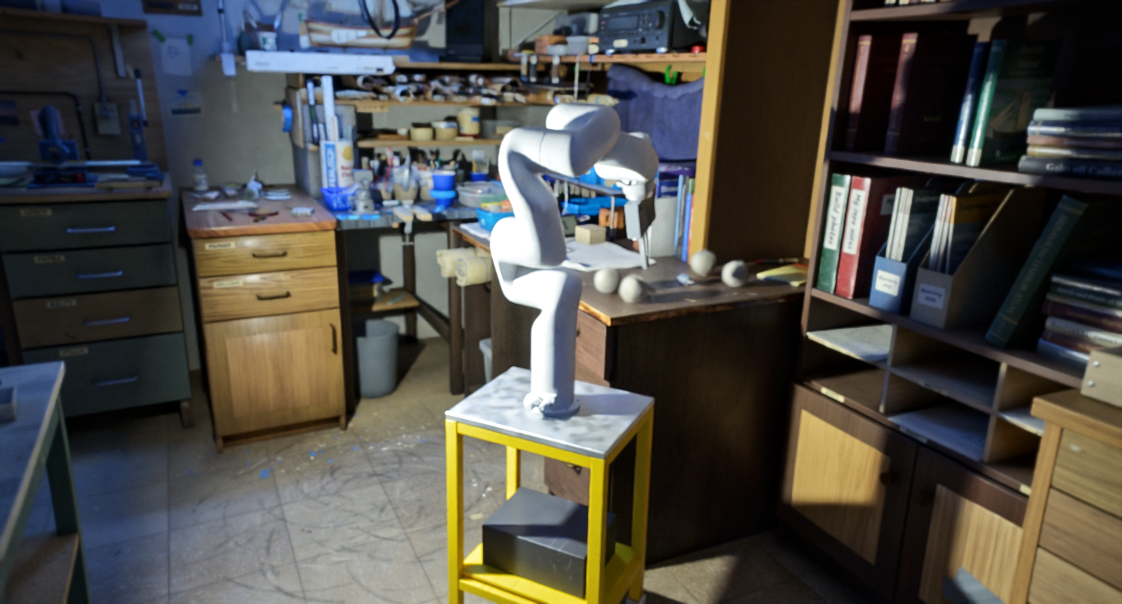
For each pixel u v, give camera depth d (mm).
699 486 2121
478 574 1722
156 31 3015
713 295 2017
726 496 2177
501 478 2540
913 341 1836
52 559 1388
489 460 2653
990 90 1572
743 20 2112
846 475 1947
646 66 3001
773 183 2316
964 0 1588
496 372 2716
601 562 1541
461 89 3192
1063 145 1463
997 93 1576
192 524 2285
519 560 1701
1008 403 1613
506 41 3606
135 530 2259
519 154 1416
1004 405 1609
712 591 2025
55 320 2578
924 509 1755
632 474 2006
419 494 2442
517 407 1650
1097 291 1446
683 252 2378
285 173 3349
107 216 2556
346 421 2930
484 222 2733
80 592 1494
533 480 2530
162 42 3033
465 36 3301
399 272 3689
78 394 2668
